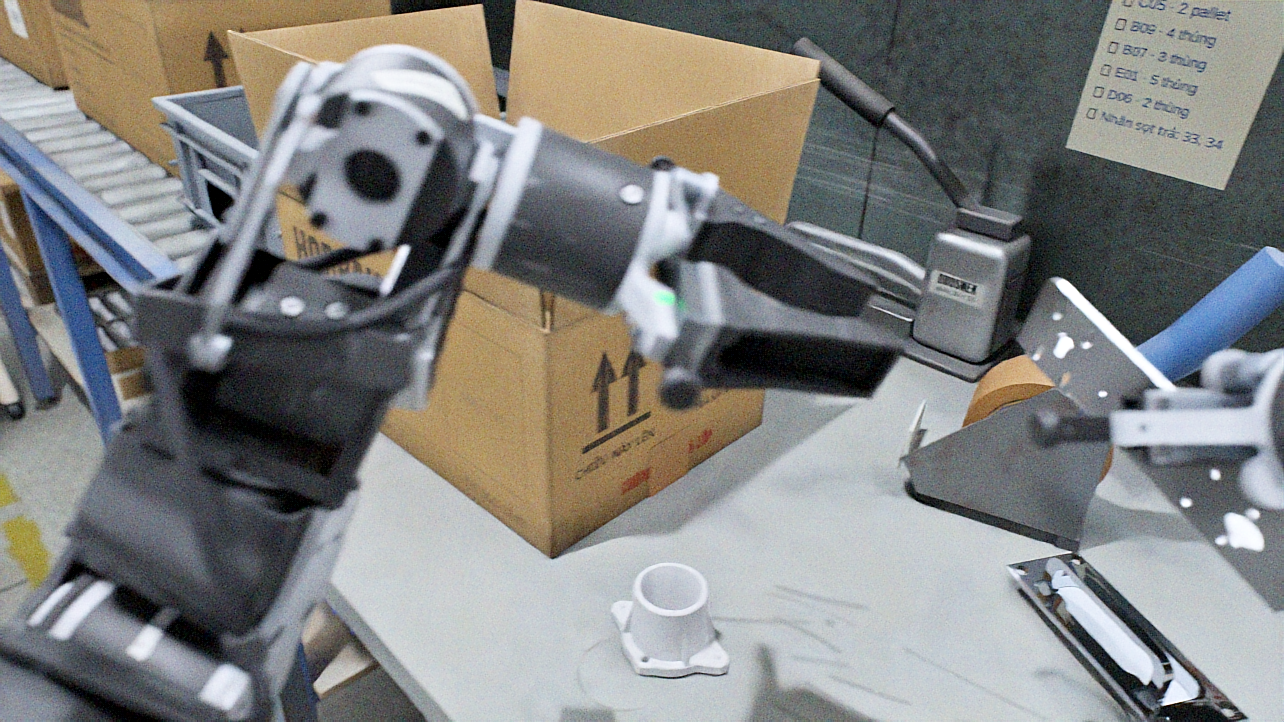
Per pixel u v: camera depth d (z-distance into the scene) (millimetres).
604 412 667
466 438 715
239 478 321
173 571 313
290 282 317
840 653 618
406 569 676
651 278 646
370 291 364
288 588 331
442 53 894
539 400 622
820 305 381
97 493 315
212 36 1281
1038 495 702
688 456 774
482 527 717
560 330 600
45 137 1558
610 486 708
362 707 1601
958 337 935
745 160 658
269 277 352
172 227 1236
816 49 968
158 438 307
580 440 659
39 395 2342
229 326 291
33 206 1518
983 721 575
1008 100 981
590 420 659
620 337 648
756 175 679
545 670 599
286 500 327
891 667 609
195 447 309
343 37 822
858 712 577
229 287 277
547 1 1477
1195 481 385
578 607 647
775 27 1169
